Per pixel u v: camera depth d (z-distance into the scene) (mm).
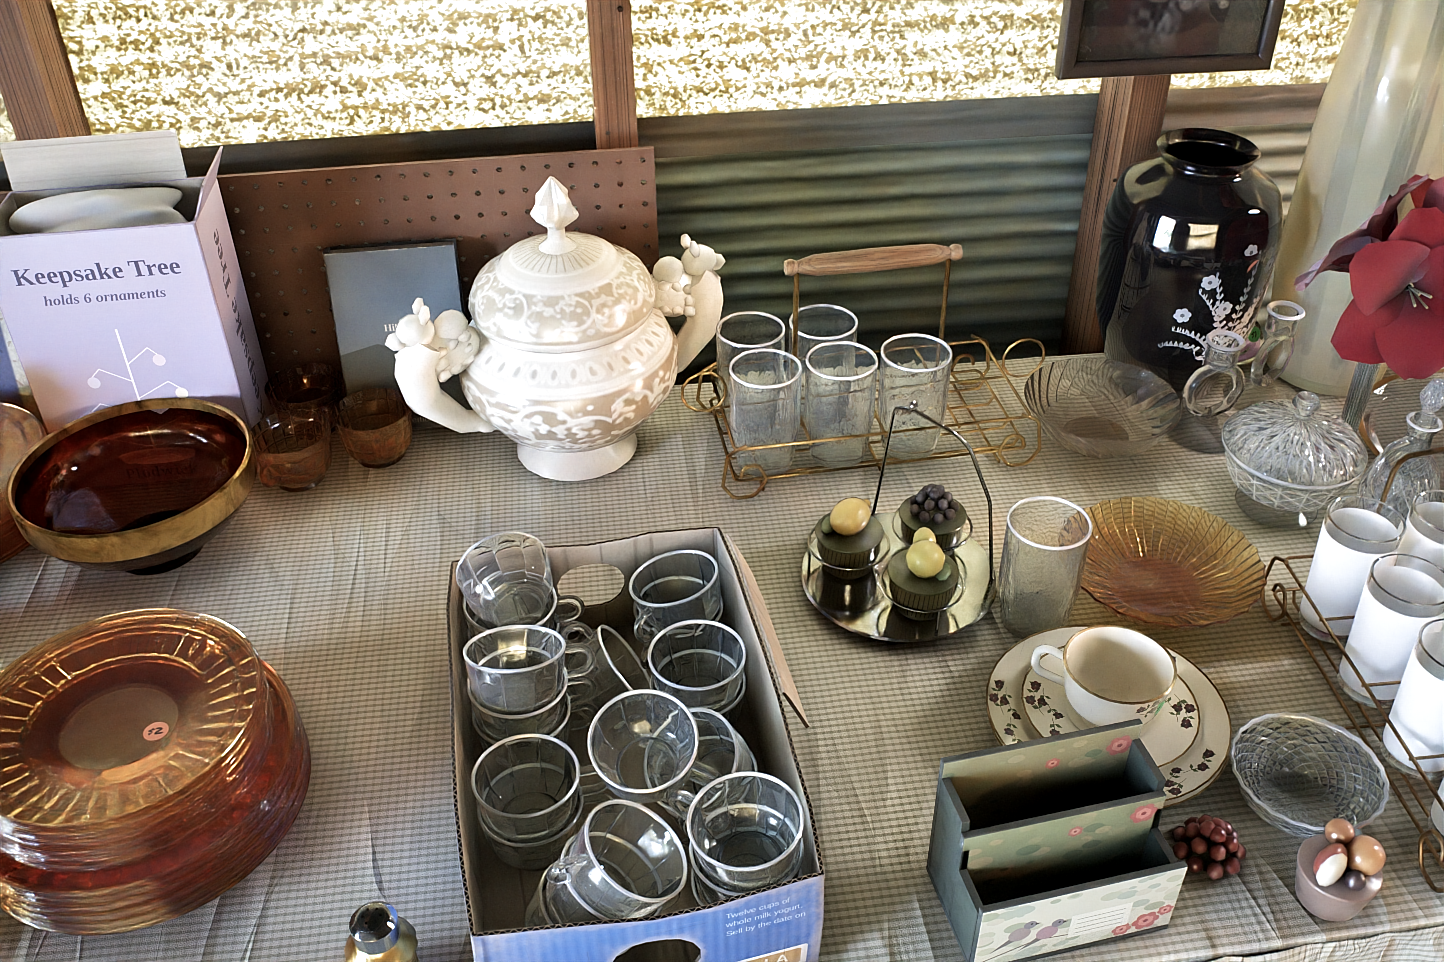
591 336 1268
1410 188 1224
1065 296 1737
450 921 964
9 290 1252
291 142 1483
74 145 1289
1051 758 942
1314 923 952
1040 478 1395
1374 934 950
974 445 1445
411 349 1279
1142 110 1489
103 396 1335
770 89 1518
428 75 1460
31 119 1336
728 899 854
